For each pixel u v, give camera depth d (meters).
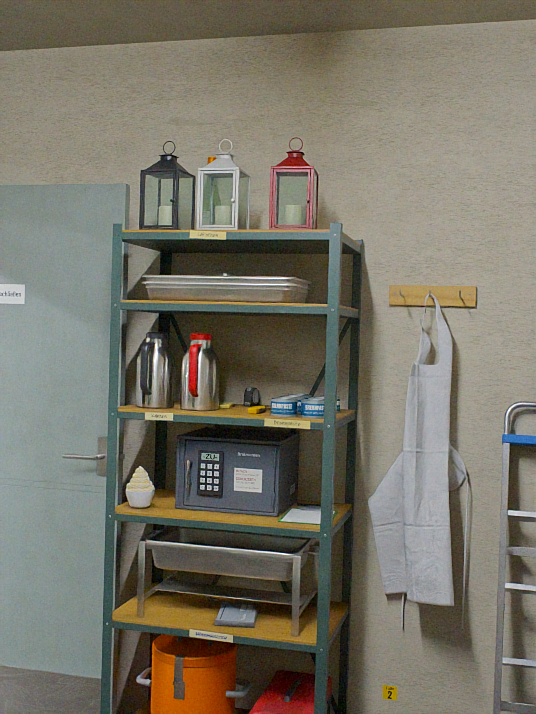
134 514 2.909
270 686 3.063
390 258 3.145
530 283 3.024
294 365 3.243
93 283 3.134
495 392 3.061
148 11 3.039
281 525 2.782
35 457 3.207
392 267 3.144
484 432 3.073
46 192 3.174
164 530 3.108
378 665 3.185
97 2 2.970
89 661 3.168
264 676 3.296
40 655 3.218
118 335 2.906
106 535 2.932
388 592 3.131
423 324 3.120
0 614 3.257
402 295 3.121
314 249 3.036
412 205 3.121
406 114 3.120
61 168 3.468
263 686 3.298
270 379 3.267
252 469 2.922
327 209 3.200
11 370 3.225
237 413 2.877
